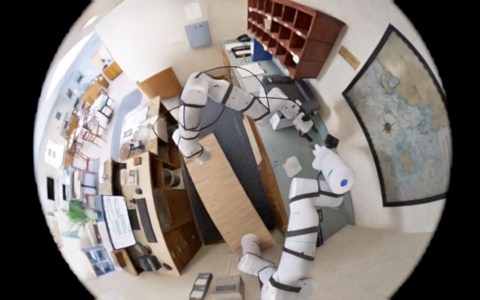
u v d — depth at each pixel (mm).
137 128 1204
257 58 1277
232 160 1866
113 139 2033
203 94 393
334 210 781
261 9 678
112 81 3094
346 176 285
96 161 1834
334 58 541
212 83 467
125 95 2523
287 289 169
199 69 2003
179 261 743
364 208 554
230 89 479
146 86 1723
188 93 372
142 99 2371
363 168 580
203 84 411
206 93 413
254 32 1065
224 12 1055
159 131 1243
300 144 970
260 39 986
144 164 922
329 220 757
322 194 346
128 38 735
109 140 2030
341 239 583
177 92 2241
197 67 1942
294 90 904
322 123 928
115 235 436
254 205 1656
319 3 306
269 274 340
